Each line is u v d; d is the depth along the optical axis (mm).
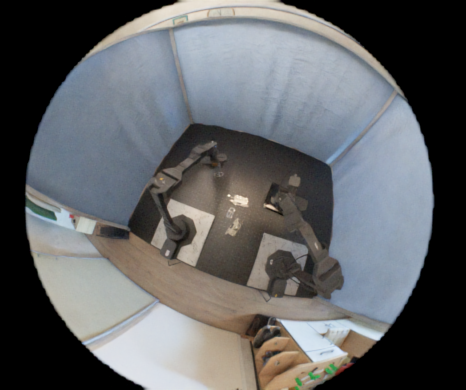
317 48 238
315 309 1051
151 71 430
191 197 841
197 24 247
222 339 830
